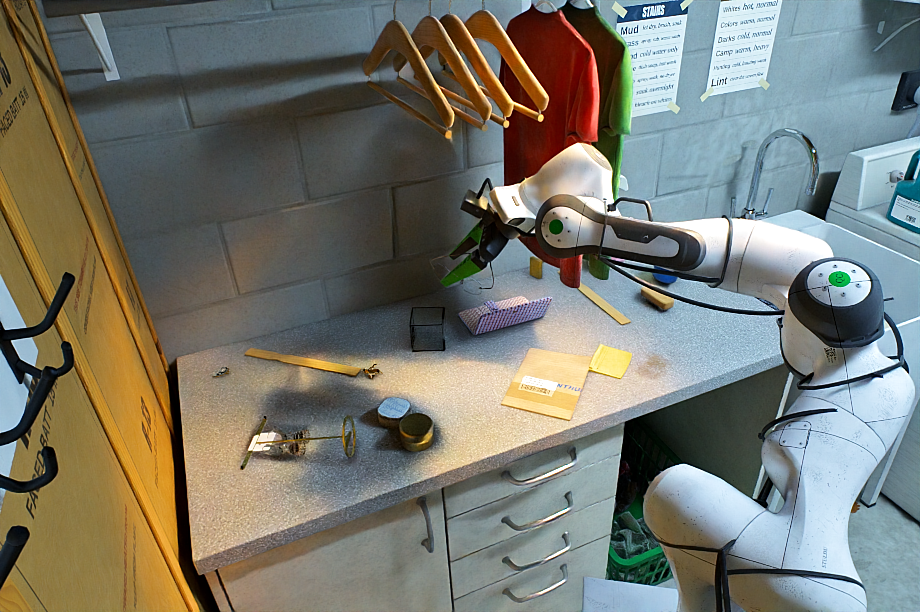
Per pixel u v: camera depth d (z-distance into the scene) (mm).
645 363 1434
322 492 1163
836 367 783
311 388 1415
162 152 1313
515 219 1079
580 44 1094
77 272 920
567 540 1508
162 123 1286
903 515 2125
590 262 1368
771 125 1954
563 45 1136
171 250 1416
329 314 1660
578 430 1288
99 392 849
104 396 891
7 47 865
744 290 931
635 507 2198
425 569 1376
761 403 1691
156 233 1389
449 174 1601
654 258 934
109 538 736
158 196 1351
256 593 1205
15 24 931
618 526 2114
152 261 1411
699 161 1907
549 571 1580
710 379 1385
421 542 1326
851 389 754
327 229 1539
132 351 1165
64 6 888
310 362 1490
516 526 1379
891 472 2128
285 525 1104
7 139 757
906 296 1880
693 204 1983
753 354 1445
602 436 1397
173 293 1464
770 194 1990
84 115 1226
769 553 685
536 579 1574
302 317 1629
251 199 1432
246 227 1457
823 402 759
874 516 2127
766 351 1452
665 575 1953
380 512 1233
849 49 1928
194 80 1271
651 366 1424
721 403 1842
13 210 696
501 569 1492
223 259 1473
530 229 1111
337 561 1252
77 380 785
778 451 752
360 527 1231
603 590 1071
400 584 1367
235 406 1375
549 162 1079
